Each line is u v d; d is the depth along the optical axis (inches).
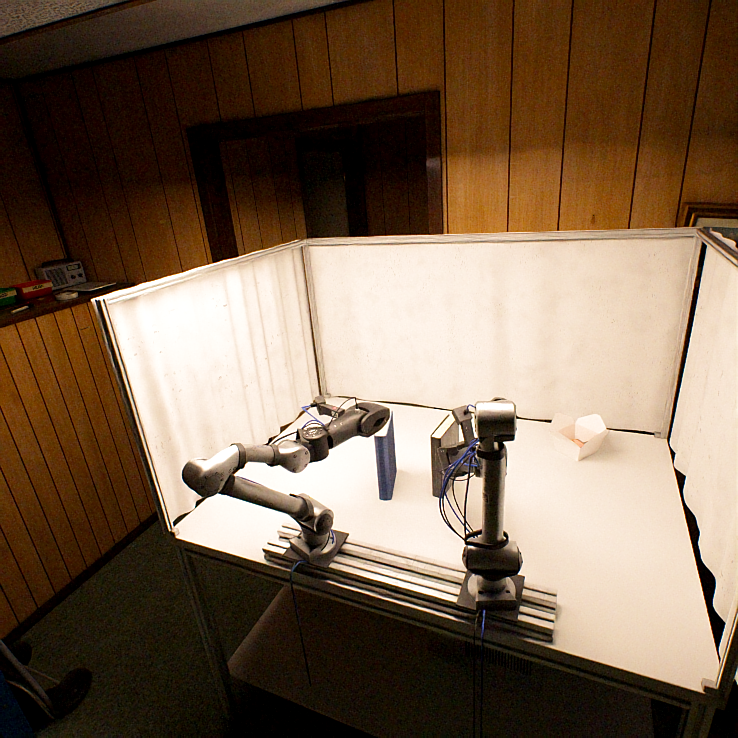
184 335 58.03
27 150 98.84
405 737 58.23
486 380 76.11
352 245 76.46
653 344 64.79
